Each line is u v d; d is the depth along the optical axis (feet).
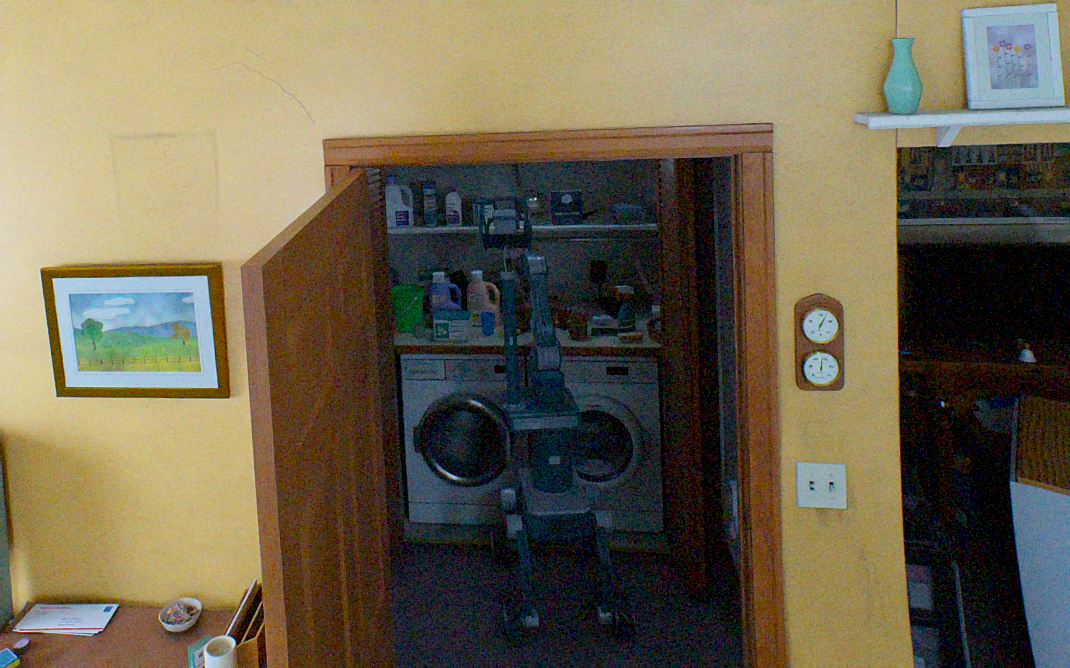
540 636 11.339
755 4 6.890
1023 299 13.277
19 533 8.481
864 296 6.972
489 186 15.710
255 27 7.589
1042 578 9.904
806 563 7.257
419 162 7.431
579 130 7.160
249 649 7.054
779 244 7.040
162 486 8.178
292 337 4.925
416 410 13.845
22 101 8.027
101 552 8.353
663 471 15.290
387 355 13.095
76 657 7.607
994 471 13.230
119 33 7.804
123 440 8.198
